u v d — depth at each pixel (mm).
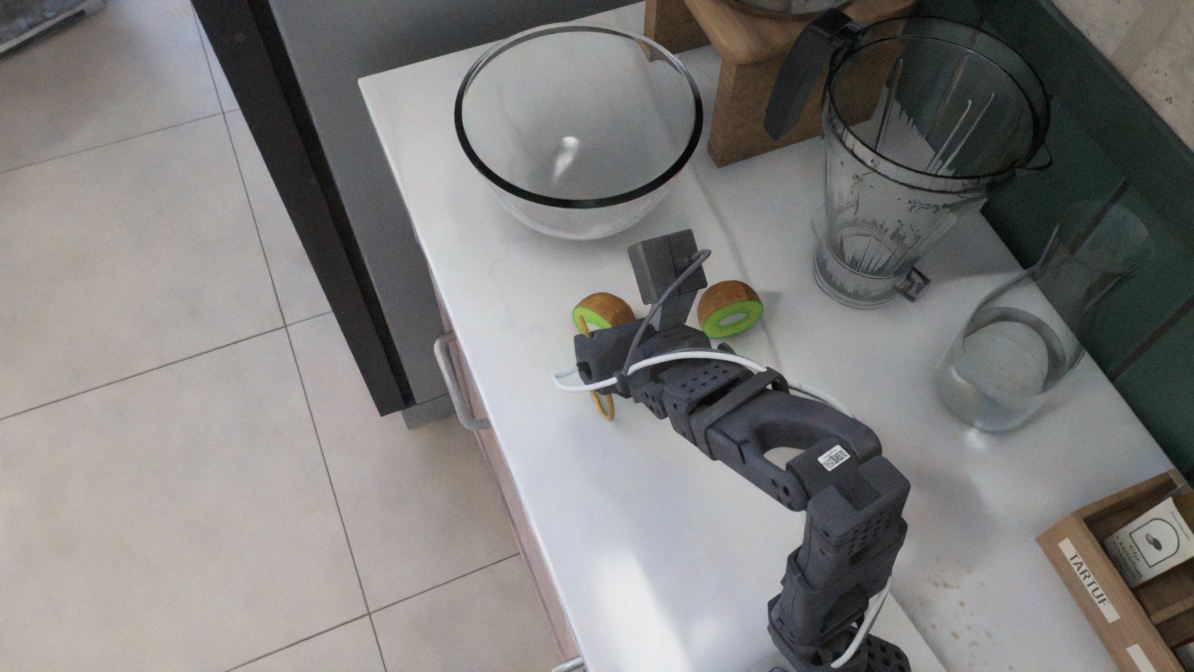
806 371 791
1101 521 725
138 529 1618
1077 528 668
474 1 972
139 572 1581
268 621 1547
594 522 719
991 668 674
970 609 695
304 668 1513
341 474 1680
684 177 893
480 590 1584
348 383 1772
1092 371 800
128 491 1652
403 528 1633
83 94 2115
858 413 773
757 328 811
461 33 1000
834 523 451
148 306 1842
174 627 1538
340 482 1672
